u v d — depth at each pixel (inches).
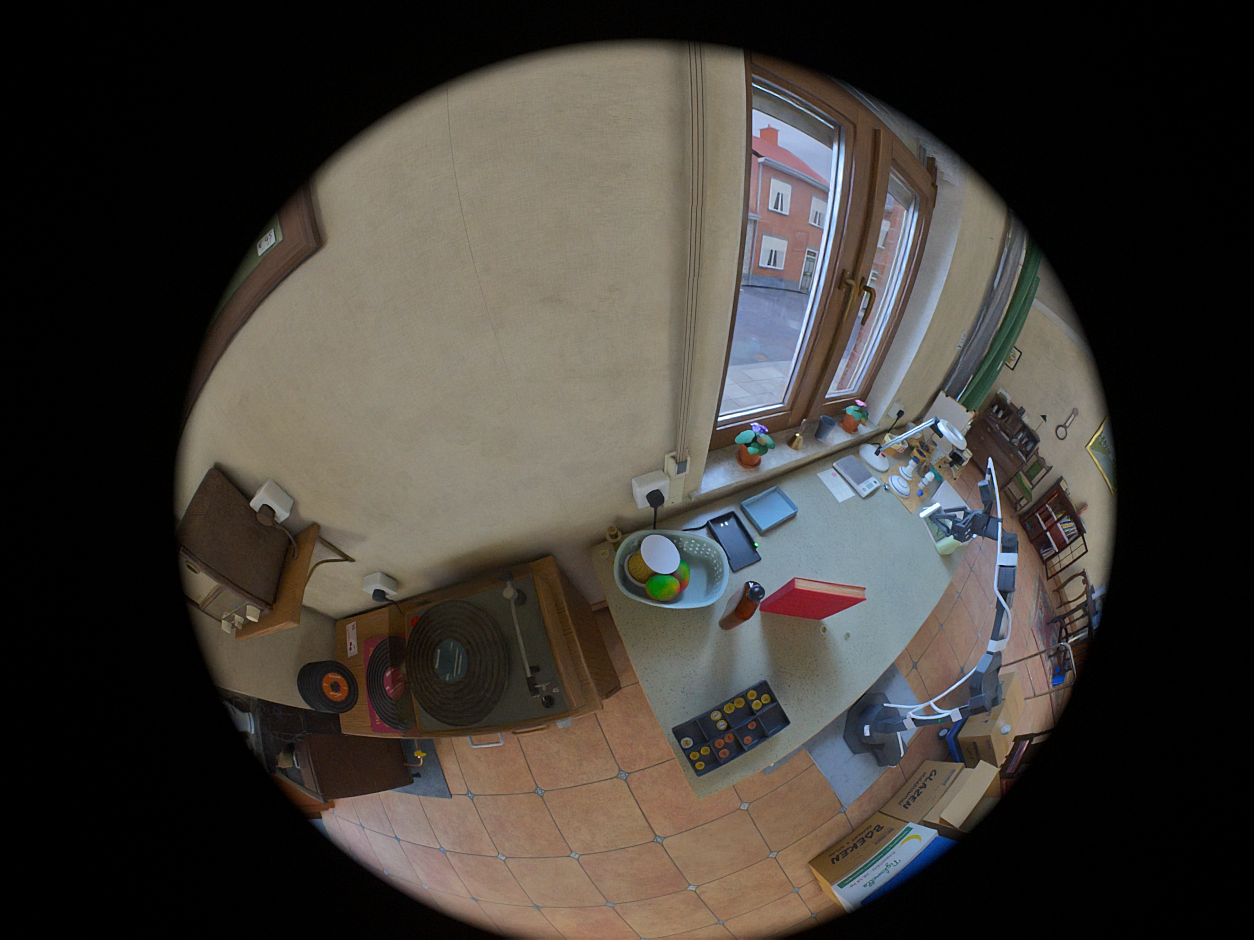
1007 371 44.91
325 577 15.58
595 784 30.61
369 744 18.84
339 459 10.44
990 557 48.07
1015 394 44.73
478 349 11.16
